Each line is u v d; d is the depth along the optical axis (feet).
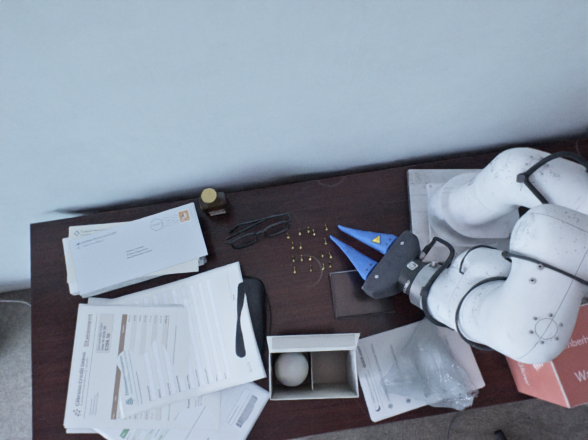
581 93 2.423
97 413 2.596
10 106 1.679
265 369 2.658
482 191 2.181
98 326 2.715
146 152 2.273
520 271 1.427
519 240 1.466
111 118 1.882
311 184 2.937
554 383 2.207
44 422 2.599
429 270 2.240
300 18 1.446
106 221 2.888
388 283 2.364
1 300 5.151
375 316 2.728
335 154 2.742
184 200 2.918
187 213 2.712
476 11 1.560
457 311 1.779
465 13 1.561
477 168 2.954
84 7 1.257
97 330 2.709
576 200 1.909
